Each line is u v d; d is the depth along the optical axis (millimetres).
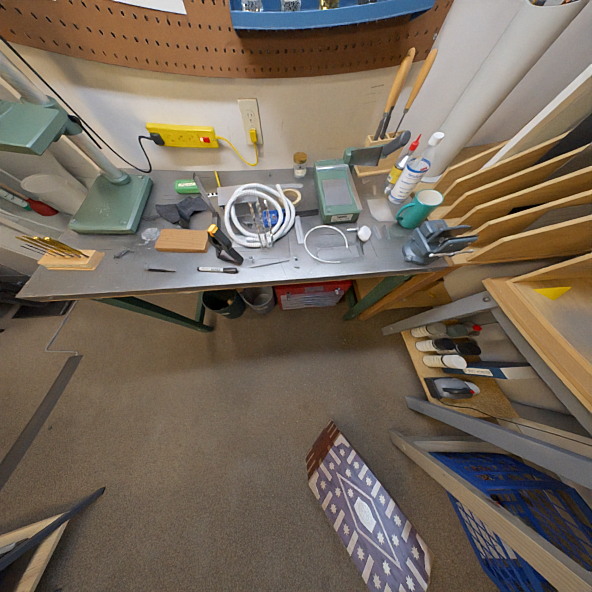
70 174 1834
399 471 1007
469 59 616
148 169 763
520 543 541
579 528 839
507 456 974
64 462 1044
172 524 938
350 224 644
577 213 499
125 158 741
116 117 643
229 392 1149
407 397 1121
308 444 1042
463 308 723
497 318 658
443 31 564
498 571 842
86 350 1273
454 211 619
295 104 626
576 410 547
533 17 483
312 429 1070
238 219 653
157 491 980
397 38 555
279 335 1308
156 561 903
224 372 1200
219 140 693
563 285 586
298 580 875
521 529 536
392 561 737
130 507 966
